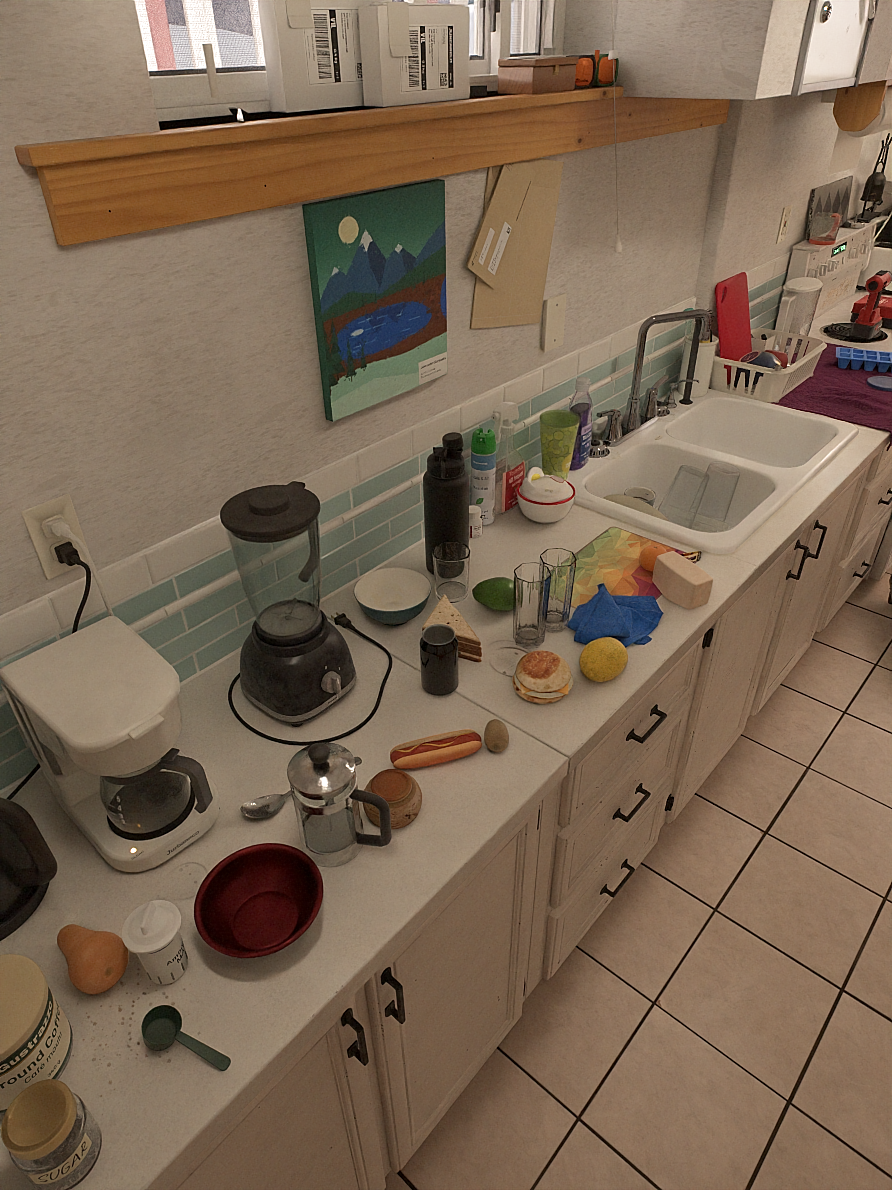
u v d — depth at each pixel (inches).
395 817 43.90
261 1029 35.86
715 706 78.77
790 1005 71.48
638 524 71.35
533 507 70.46
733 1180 60.69
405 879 42.11
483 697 53.58
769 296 110.38
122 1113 33.16
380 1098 51.22
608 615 58.82
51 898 41.61
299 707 50.44
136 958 38.78
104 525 46.54
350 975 37.85
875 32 72.52
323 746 39.96
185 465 49.20
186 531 51.04
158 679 40.25
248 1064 34.65
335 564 62.81
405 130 51.29
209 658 56.38
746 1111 64.55
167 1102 33.47
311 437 56.27
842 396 95.46
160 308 44.07
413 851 43.55
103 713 38.28
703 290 92.82
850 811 89.03
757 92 59.90
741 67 59.68
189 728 51.74
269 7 45.88
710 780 93.14
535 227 66.10
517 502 74.71
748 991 72.60
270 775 48.28
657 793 73.90
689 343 91.66
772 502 73.33
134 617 50.16
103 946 36.64
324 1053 41.34
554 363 75.90
